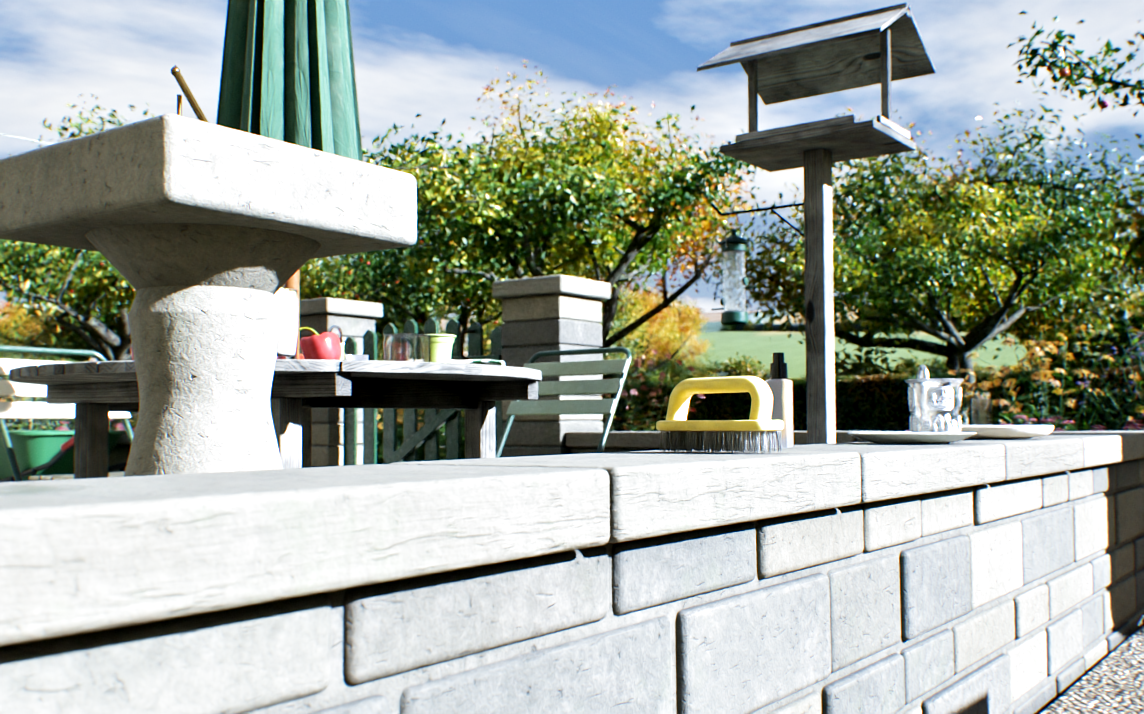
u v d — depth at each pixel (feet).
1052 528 6.933
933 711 5.016
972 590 5.585
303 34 8.657
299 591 2.044
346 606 2.278
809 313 10.265
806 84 11.045
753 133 10.168
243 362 4.232
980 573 5.687
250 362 4.254
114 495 1.940
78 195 3.903
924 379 6.187
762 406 3.969
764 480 3.568
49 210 4.005
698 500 3.224
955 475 5.116
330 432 16.917
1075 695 6.739
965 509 5.550
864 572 4.473
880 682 4.515
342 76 8.875
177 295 4.148
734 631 3.547
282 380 7.491
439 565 2.340
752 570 3.681
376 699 2.325
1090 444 7.399
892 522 4.707
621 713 3.051
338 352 7.902
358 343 17.431
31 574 1.642
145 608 1.790
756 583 3.759
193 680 1.972
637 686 3.119
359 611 2.283
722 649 3.480
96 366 7.187
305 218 4.075
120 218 3.904
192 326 4.134
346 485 2.175
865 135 9.816
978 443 5.837
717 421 4.035
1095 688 6.907
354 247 4.557
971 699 5.463
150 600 1.798
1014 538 6.210
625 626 3.109
